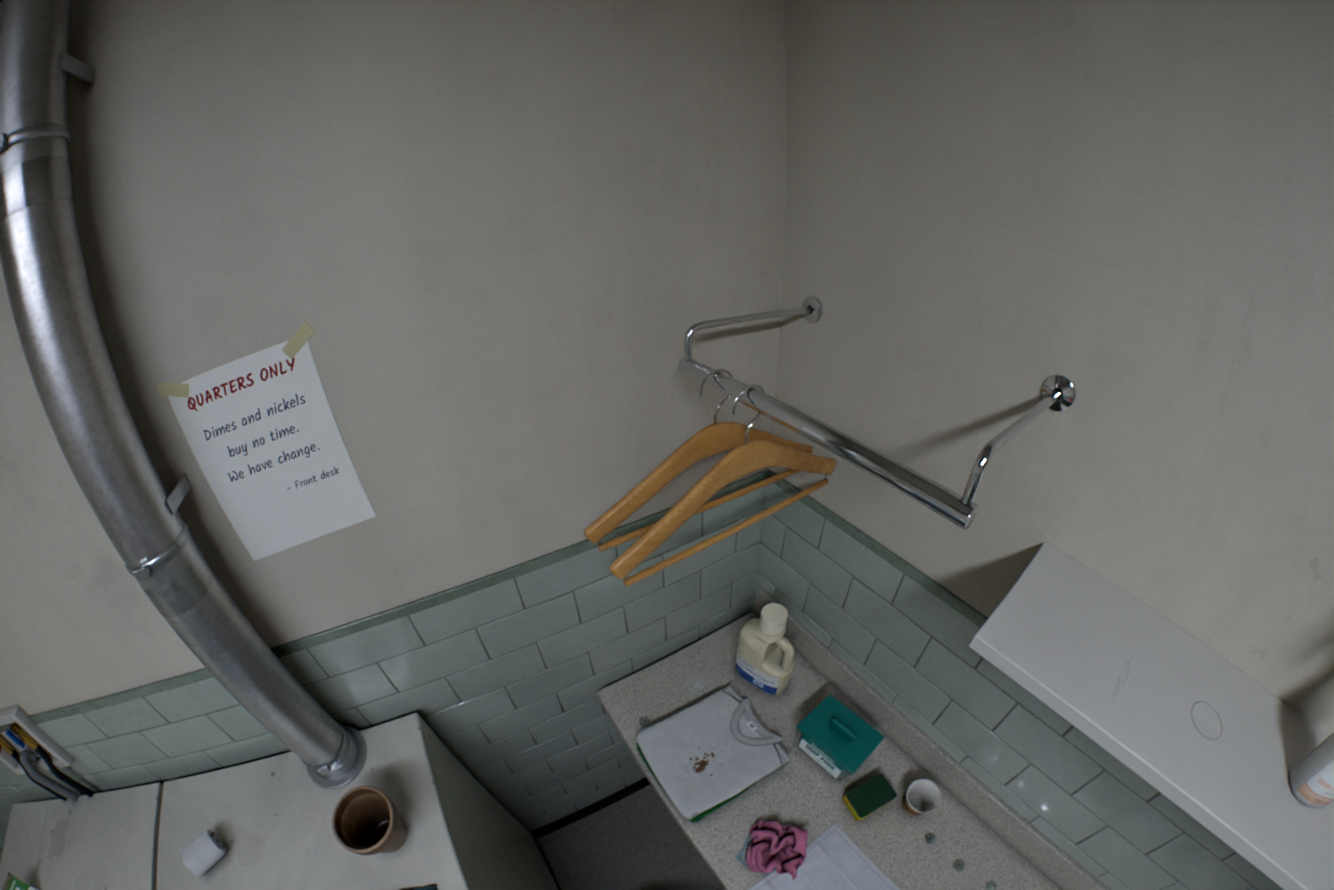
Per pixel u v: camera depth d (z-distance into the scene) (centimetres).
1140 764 21.6
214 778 47.9
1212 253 22.5
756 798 74.7
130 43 14.1
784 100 63.4
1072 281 38.2
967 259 49.4
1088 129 29.2
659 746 82.7
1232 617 25.3
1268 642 20.4
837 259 68.2
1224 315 23.3
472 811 72.1
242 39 23.3
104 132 17.4
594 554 83.6
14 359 17.8
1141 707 25.9
